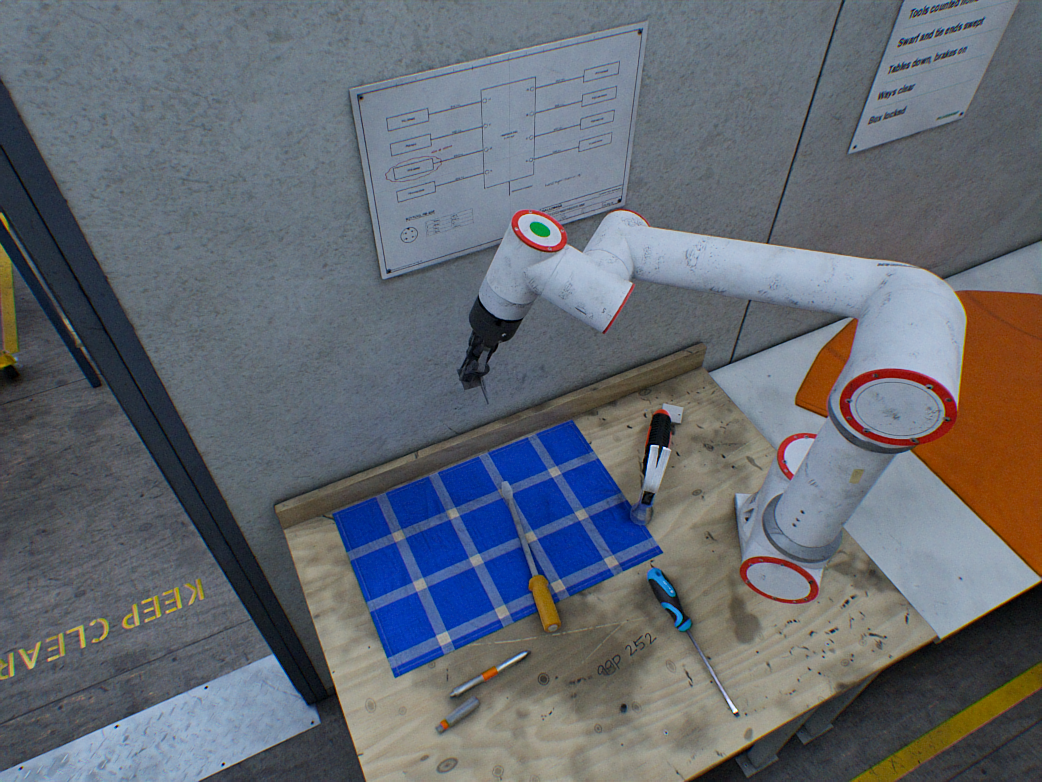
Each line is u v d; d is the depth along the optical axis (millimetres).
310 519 1427
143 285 966
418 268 1146
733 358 1766
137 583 2274
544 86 1023
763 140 1295
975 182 1704
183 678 2088
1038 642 2145
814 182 1440
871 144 1431
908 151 1506
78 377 2816
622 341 1520
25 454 2587
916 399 812
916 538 1464
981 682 2073
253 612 1603
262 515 1394
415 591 1330
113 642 2155
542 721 1188
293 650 1789
